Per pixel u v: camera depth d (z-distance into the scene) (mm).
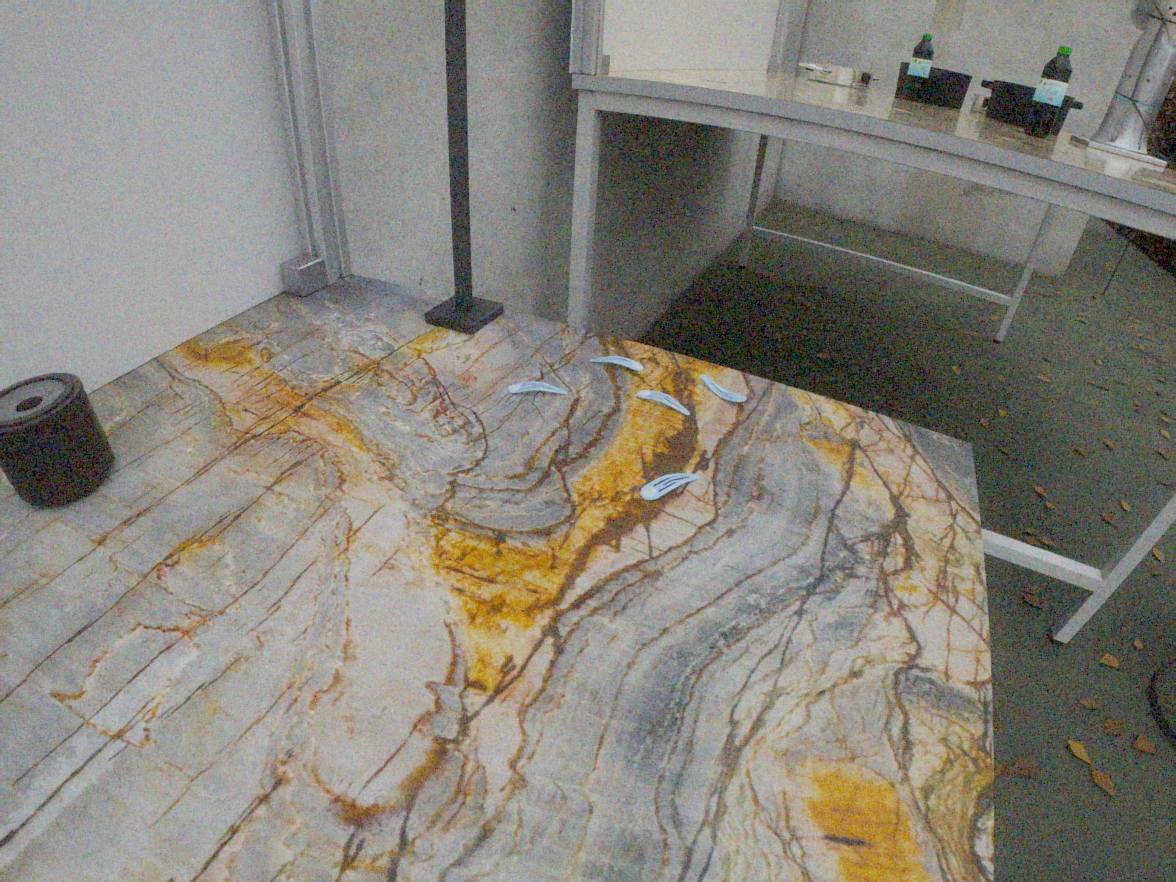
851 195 3721
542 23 984
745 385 541
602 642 320
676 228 2136
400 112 773
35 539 339
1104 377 2261
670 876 225
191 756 246
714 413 501
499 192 1068
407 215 869
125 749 243
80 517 359
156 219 486
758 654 317
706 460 450
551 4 985
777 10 2083
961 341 2387
